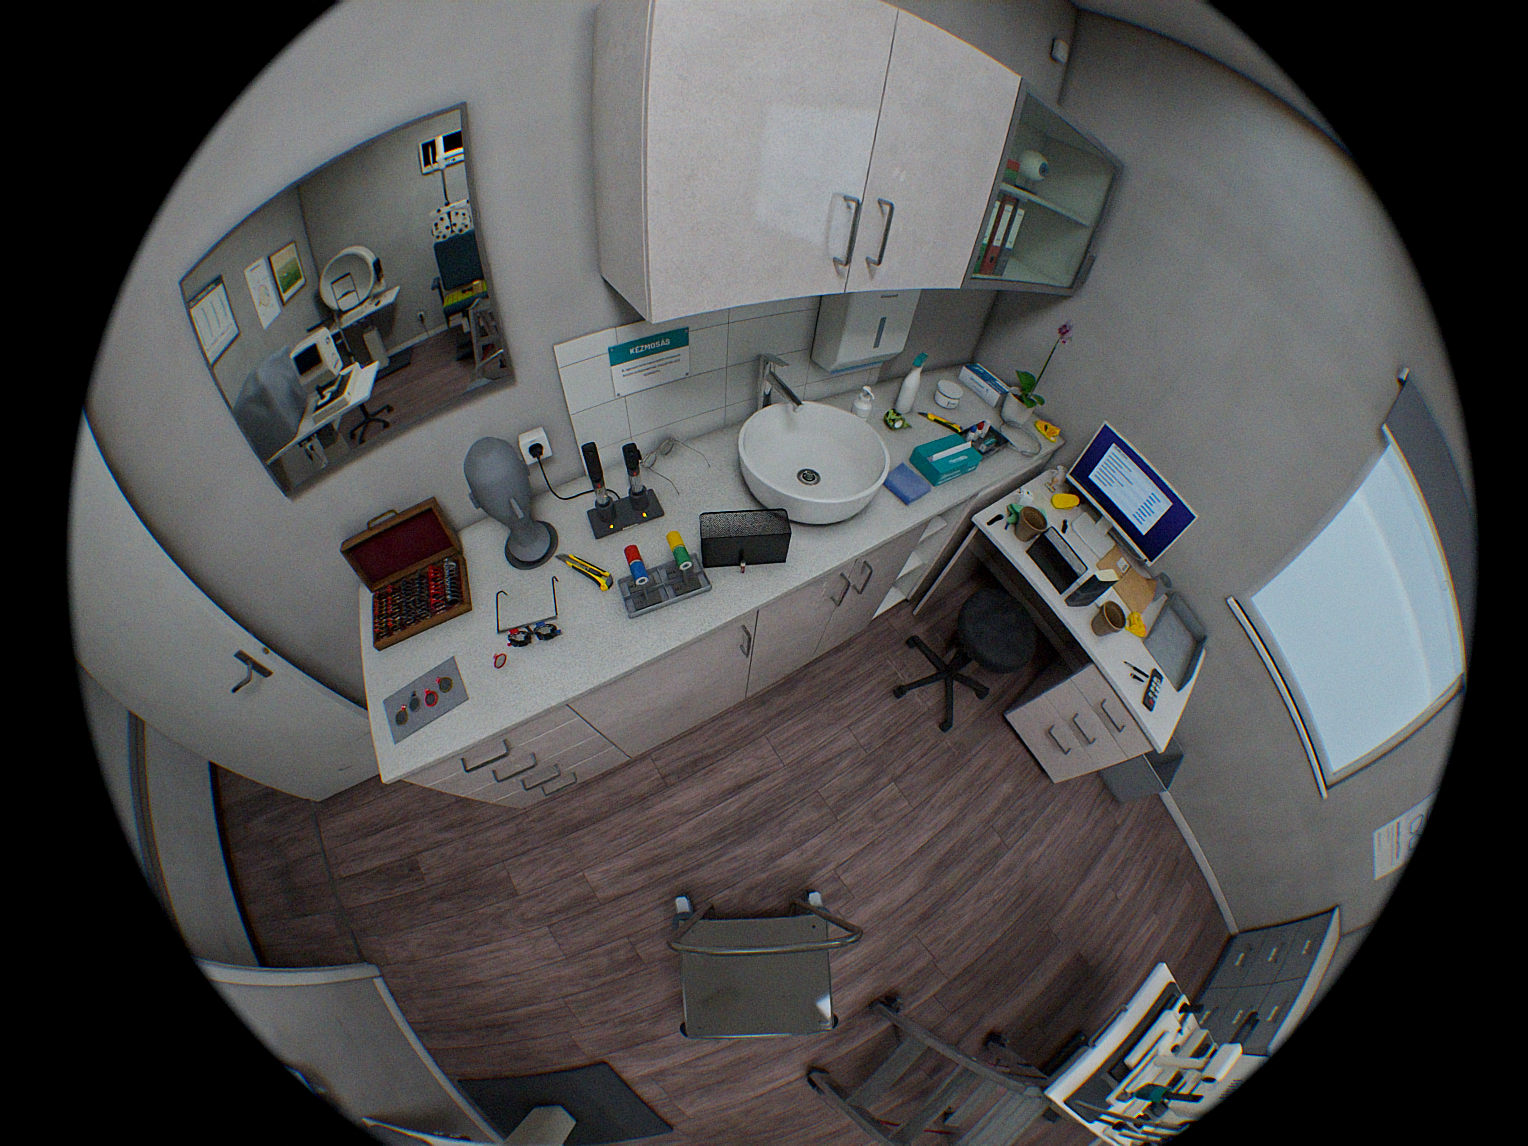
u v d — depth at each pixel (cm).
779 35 29.3
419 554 90.0
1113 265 101.6
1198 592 119.8
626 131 40.2
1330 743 56.7
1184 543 121.2
